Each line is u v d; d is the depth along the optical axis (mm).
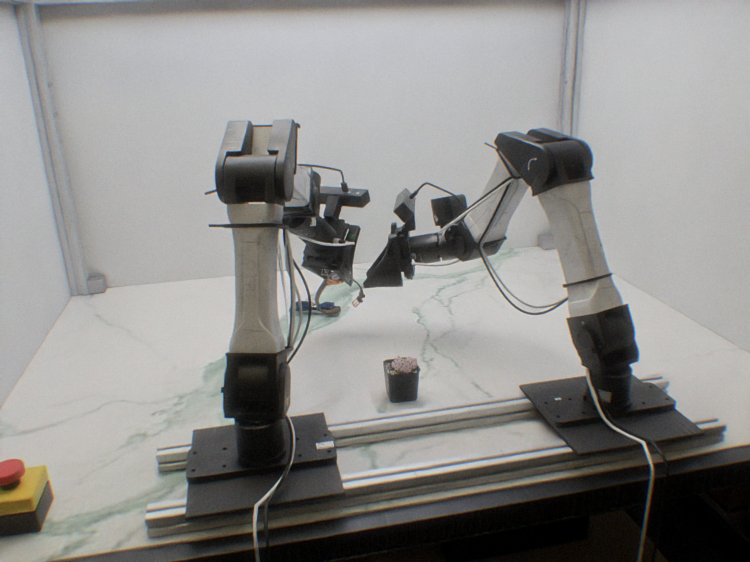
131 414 1061
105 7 1434
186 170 1591
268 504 767
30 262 1318
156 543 776
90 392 1135
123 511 833
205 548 770
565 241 940
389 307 1462
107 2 1432
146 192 1589
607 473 879
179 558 756
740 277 1194
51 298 1433
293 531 794
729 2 1145
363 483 826
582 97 1680
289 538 783
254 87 1558
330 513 819
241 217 818
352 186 1691
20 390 1149
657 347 1226
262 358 838
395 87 1627
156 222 1619
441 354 1231
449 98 1665
